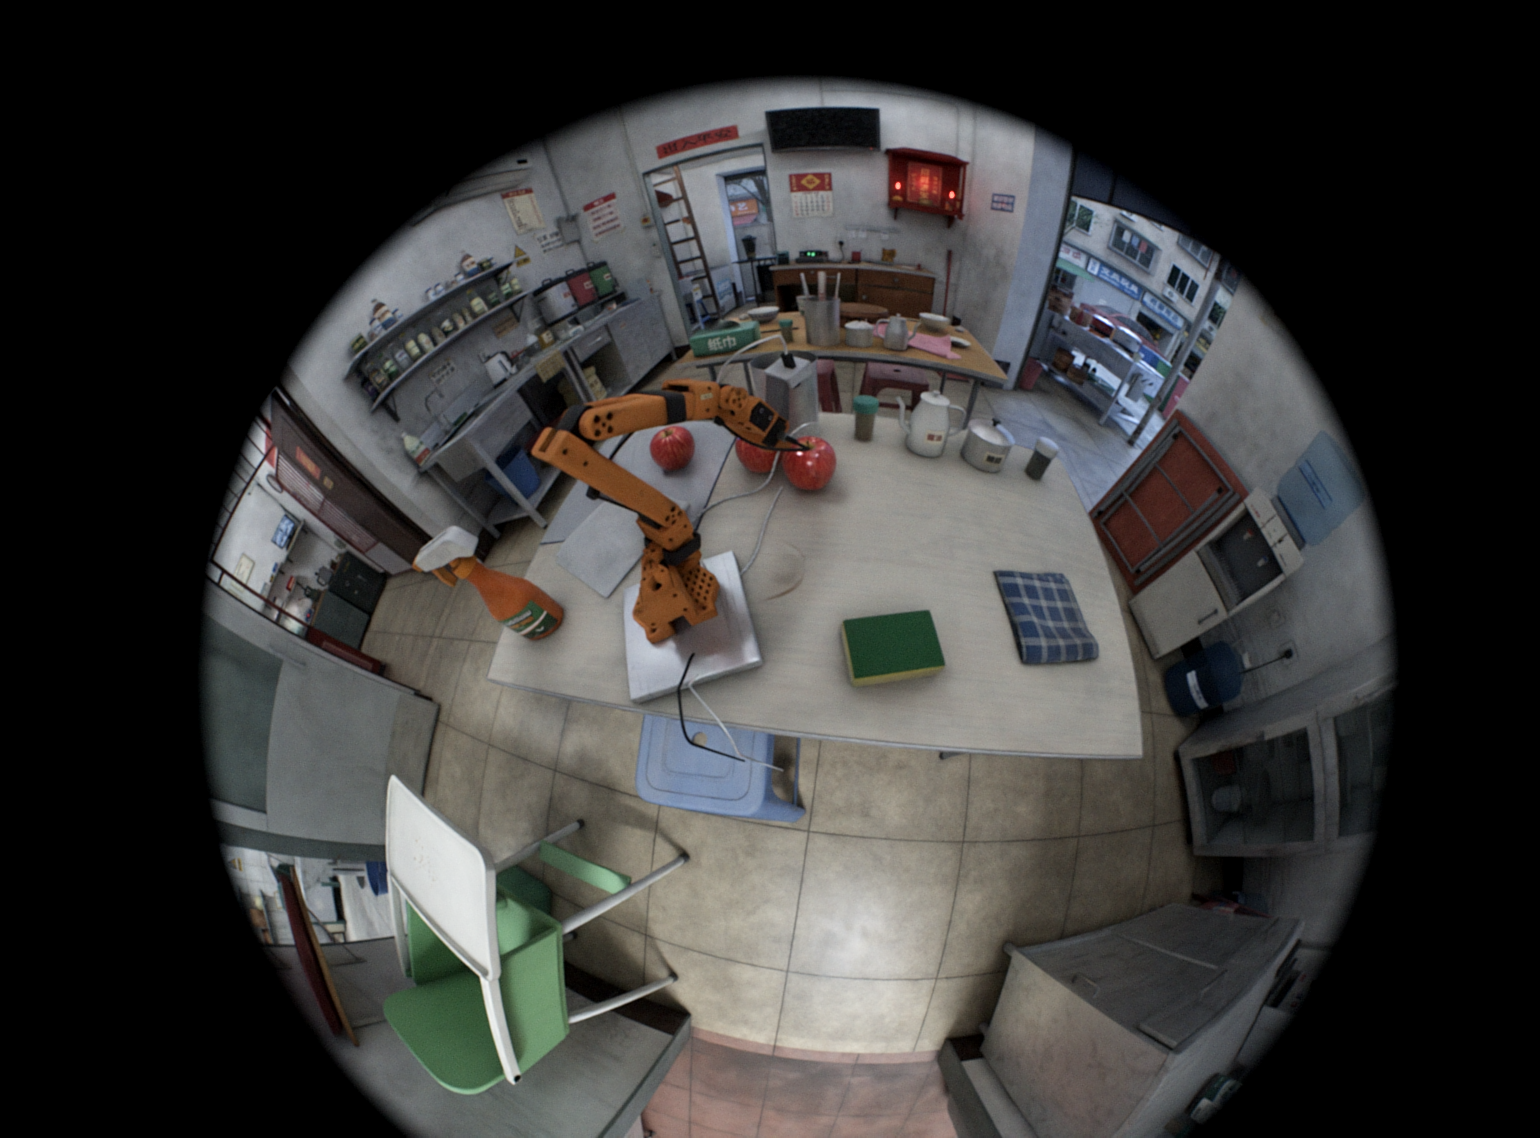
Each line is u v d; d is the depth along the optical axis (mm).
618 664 384
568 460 166
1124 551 1110
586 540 455
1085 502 1326
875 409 420
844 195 619
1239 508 357
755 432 295
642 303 1386
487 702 1194
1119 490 977
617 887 698
